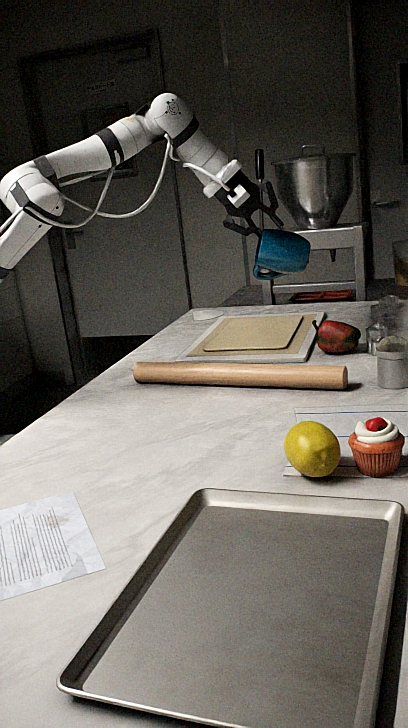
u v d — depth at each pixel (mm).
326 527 750
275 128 3334
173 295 3957
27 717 524
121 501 872
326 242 2076
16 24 3586
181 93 3426
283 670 543
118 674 560
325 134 3266
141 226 3878
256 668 549
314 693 514
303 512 787
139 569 685
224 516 801
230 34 3251
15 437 1146
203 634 598
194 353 1492
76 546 774
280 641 577
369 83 3233
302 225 2098
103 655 586
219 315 1897
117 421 1165
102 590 684
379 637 552
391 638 565
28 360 4252
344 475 866
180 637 598
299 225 2114
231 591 656
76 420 1194
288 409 1125
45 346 4227
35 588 699
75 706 531
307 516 778
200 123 3447
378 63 3190
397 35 3121
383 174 3355
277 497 806
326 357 1388
